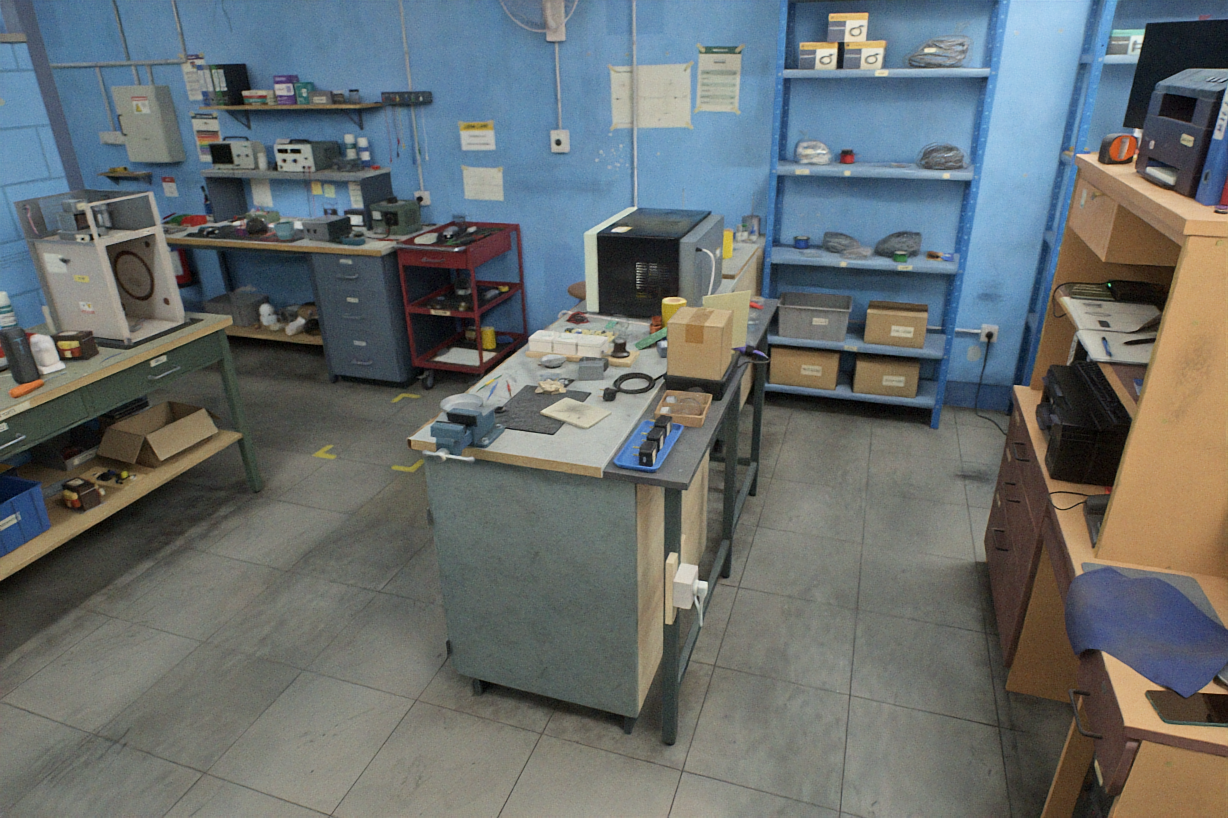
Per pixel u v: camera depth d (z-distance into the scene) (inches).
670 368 81.84
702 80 149.19
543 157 165.96
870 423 152.30
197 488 134.06
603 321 106.29
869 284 154.74
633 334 101.08
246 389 174.69
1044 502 78.60
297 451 146.25
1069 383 83.70
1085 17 125.84
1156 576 62.84
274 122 184.01
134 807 76.09
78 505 104.65
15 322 112.68
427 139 172.98
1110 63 127.26
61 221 105.79
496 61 160.71
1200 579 62.52
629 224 108.21
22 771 80.15
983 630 97.32
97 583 109.69
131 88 187.68
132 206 111.62
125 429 119.72
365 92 173.18
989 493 127.37
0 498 102.69
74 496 103.98
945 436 146.53
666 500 69.21
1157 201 59.63
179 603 105.34
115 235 105.84
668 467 68.97
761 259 154.72
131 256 114.06
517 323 184.95
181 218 185.53
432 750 82.08
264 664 94.30
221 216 188.82
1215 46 74.65
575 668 81.42
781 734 83.13
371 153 178.99
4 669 94.02
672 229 104.54
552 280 177.25
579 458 70.18
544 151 165.34
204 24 179.31
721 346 78.98
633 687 79.81
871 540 115.87
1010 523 93.35
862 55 129.44
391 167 178.79
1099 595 60.47
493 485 74.78
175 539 119.66
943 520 120.38
